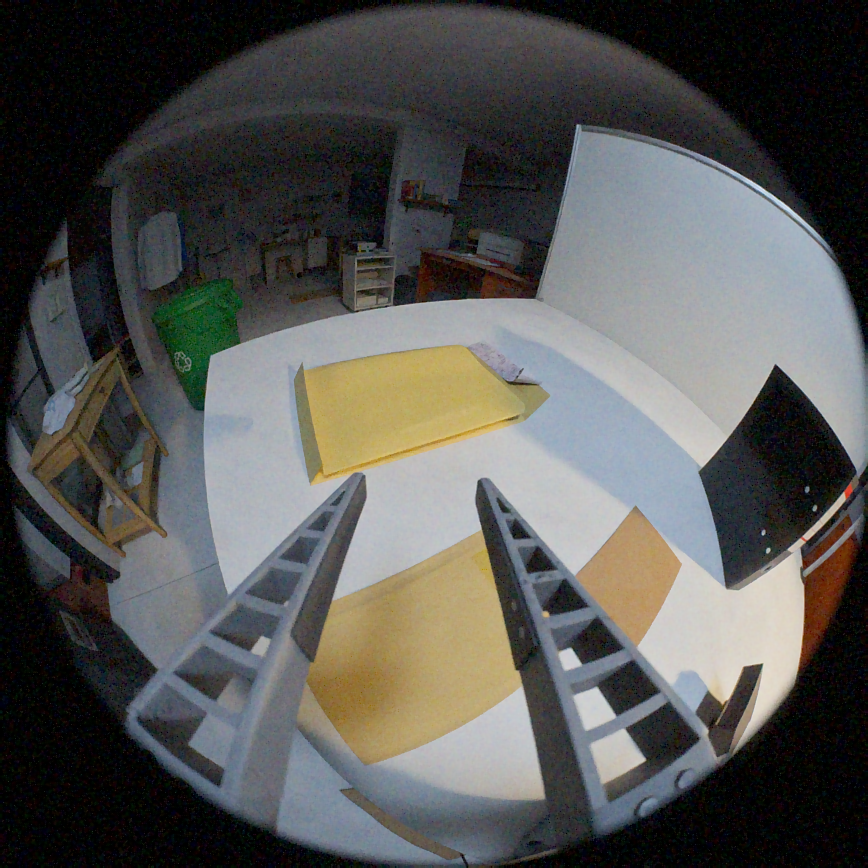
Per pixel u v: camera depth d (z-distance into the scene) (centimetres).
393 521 26.4
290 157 192.7
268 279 364.1
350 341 52.4
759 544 15.7
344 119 95.1
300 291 301.5
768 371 35.2
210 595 59.4
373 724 11.4
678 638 16.0
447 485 30.6
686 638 15.6
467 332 63.2
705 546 26.0
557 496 31.3
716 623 15.5
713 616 16.6
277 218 291.3
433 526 26.6
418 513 27.5
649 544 26.5
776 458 16.5
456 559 24.0
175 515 75.1
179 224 90.9
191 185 127.6
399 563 23.2
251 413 33.8
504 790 5.9
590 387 54.0
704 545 26.1
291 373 42.0
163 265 101.9
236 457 27.9
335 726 10.5
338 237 338.5
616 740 8.1
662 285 61.8
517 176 248.2
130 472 64.3
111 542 39.5
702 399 64.4
